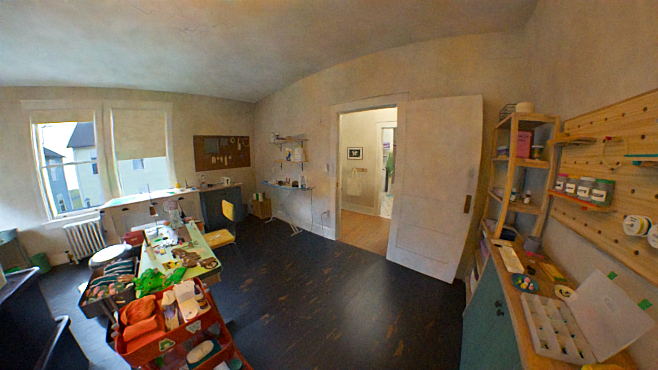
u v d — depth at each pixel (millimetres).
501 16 776
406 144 1763
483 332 609
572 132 487
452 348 865
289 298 1484
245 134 3642
